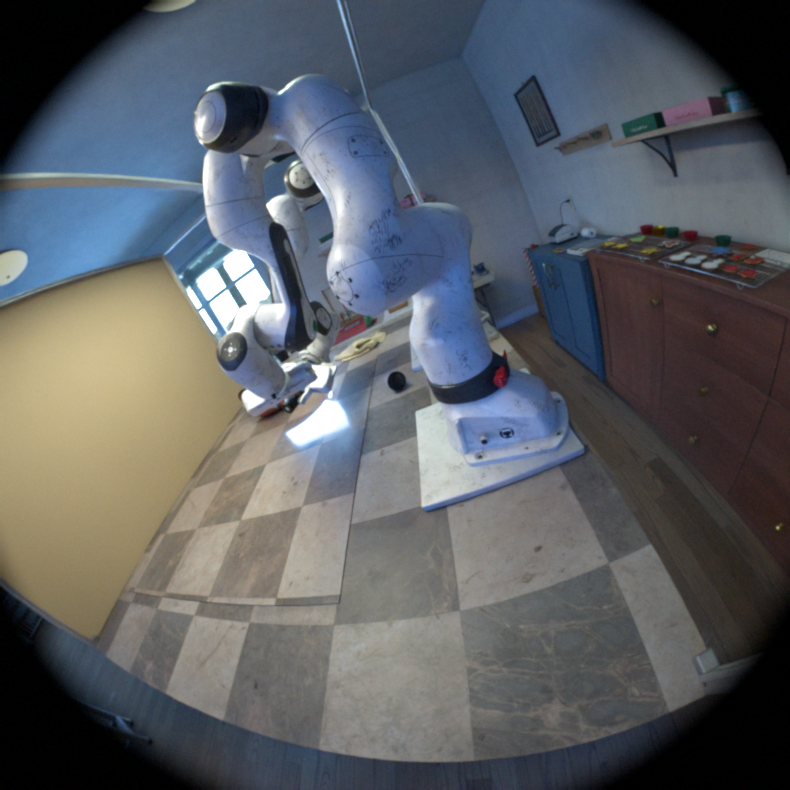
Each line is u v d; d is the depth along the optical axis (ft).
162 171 4.525
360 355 3.971
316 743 0.615
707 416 2.412
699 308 2.095
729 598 1.524
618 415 4.456
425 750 0.529
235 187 1.210
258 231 1.393
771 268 1.405
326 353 2.869
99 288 2.660
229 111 0.782
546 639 0.717
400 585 1.159
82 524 1.750
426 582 1.123
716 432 2.294
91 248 4.900
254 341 1.681
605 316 4.181
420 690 0.728
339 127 0.880
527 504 1.223
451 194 7.383
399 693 0.740
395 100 5.975
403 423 2.241
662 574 0.668
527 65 3.622
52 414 1.806
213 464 3.302
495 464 1.455
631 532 0.857
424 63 5.227
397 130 6.439
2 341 1.366
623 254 3.169
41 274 3.849
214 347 4.690
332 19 2.731
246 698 0.826
